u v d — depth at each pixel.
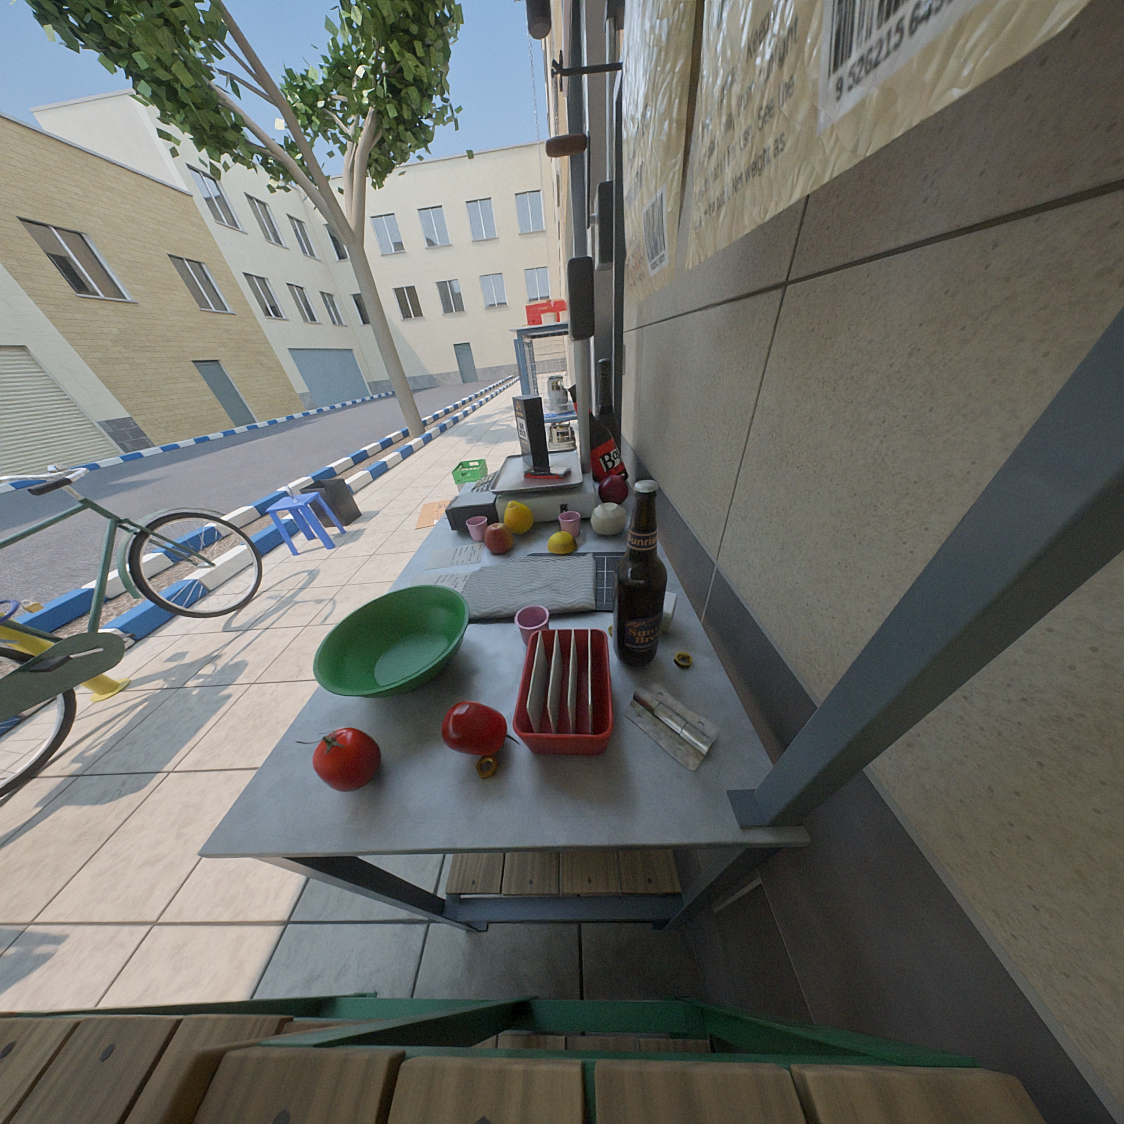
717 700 0.356
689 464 0.529
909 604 0.133
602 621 0.477
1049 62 0.123
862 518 0.219
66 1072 0.275
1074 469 0.087
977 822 0.166
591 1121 0.146
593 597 0.497
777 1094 0.136
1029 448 0.095
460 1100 0.142
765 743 0.366
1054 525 0.091
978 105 0.144
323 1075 0.151
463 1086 0.145
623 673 0.398
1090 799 0.127
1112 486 0.082
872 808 0.230
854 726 0.166
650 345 0.707
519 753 0.331
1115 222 0.112
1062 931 0.138
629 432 1.025
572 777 0.307
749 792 0.279
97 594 1.474
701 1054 0.172
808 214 0.244
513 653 0.443
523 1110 0.139
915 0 0.075
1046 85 0.124
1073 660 0.129
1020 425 0.139
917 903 0.203
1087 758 0.127
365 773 0.302
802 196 0.120
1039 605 0.107
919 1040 0.208
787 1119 0.132
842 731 0.174
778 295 0.284
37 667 1.241
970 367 0.154
